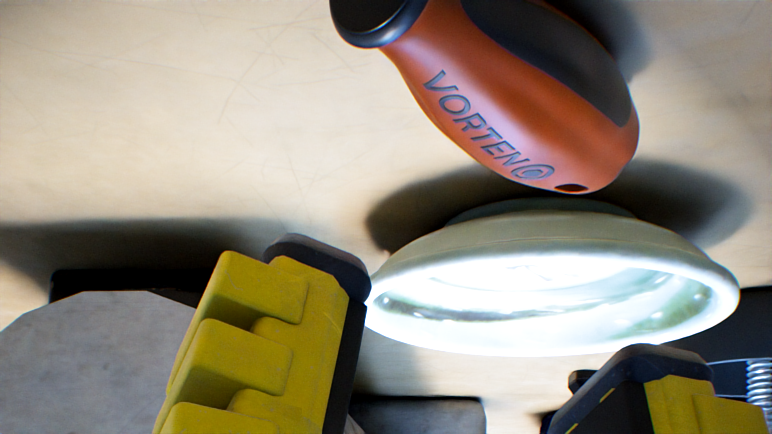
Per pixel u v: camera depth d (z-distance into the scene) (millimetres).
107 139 266
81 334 311
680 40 215
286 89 237
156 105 247
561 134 197
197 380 128
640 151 262
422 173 277
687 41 215
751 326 357
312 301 137
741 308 359
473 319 346
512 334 349
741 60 222
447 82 183
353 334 139
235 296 133
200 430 122
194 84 237
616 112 203
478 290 336
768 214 299
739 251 327
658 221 305
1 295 400
